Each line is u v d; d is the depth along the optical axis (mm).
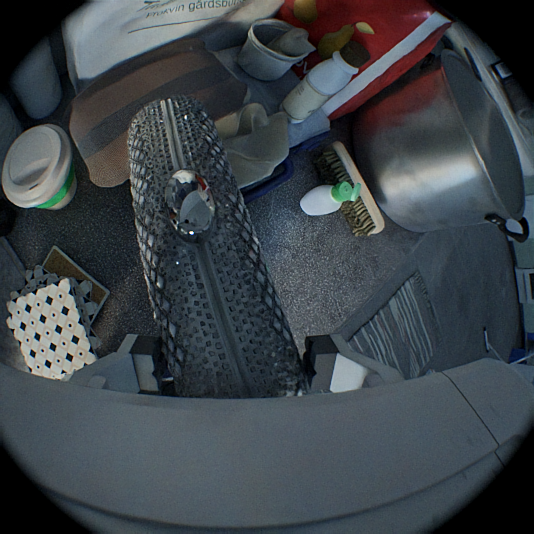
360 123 444
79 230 317
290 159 396
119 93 220
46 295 251
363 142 438
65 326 258
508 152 341
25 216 284
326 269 443
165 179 118
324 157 408
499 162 306
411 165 366
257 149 342
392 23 198
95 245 325
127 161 231
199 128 132
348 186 345
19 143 191
